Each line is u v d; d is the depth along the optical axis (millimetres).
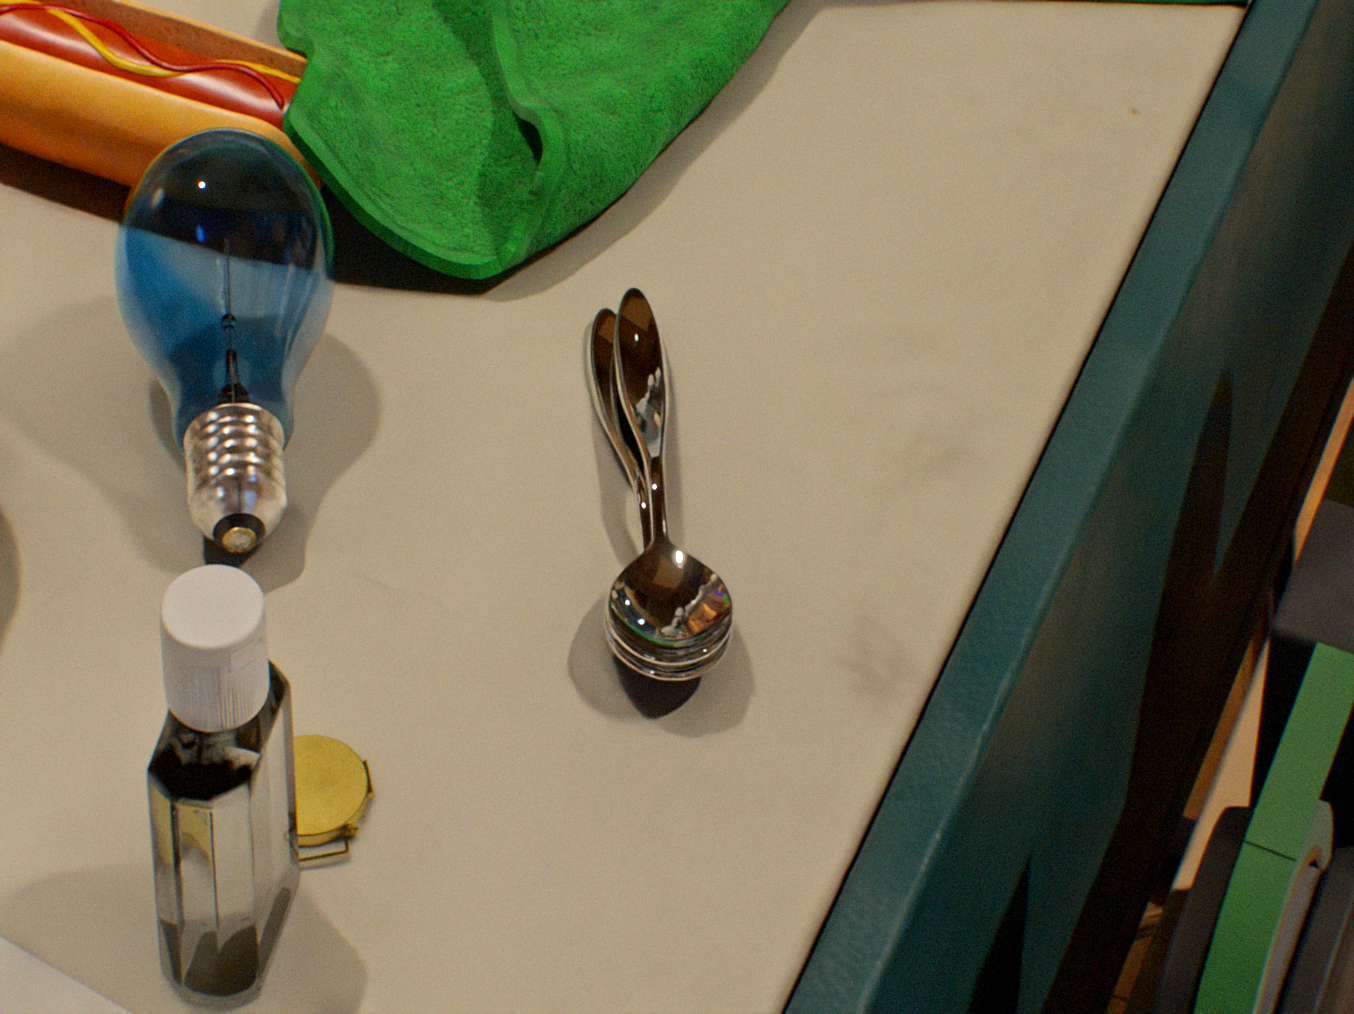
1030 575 1008
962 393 1061
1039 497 1029
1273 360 1253
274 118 1088
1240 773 1092
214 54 1115
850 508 1028
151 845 941
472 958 918
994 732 973
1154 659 1165
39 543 1013
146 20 1119
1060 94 1154
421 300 1083
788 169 1127
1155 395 1076
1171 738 1225
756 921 928
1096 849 1142
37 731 966
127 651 986
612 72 1137
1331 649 954
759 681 983
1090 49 1170
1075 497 1029
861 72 1160
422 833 945
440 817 949
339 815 944
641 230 1107
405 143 1123
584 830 947
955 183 1124
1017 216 1114
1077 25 1178
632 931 925
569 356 1068
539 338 1073
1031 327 1081
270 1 1178
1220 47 1173
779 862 941
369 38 1160
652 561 1001
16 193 1112
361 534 1018
